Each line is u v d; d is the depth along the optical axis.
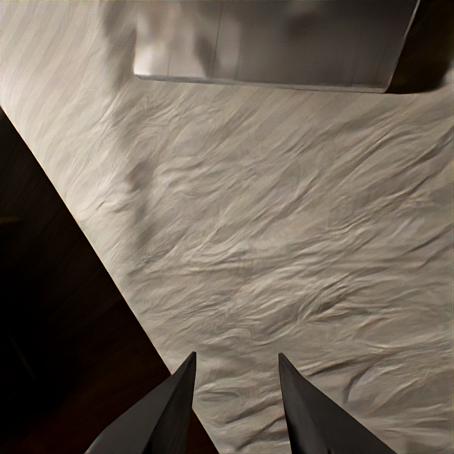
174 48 0.207
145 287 0.272
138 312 0.291
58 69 0.276
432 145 0.159
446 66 0.151
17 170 1.310
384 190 0.173
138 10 0.215
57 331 1.409
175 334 0.266
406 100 0.160
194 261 0.246
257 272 0.221
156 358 1.124
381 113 0.167
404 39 0.149
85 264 1.218
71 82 0.272
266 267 0.217
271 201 0.206
